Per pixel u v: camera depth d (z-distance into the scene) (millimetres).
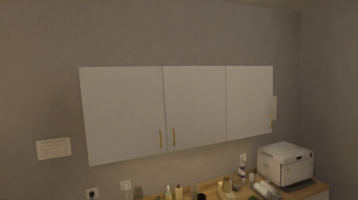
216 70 1184
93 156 957
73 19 1138
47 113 1132
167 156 1456
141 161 1382
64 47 1134
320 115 1745
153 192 1441
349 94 1509
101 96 945
